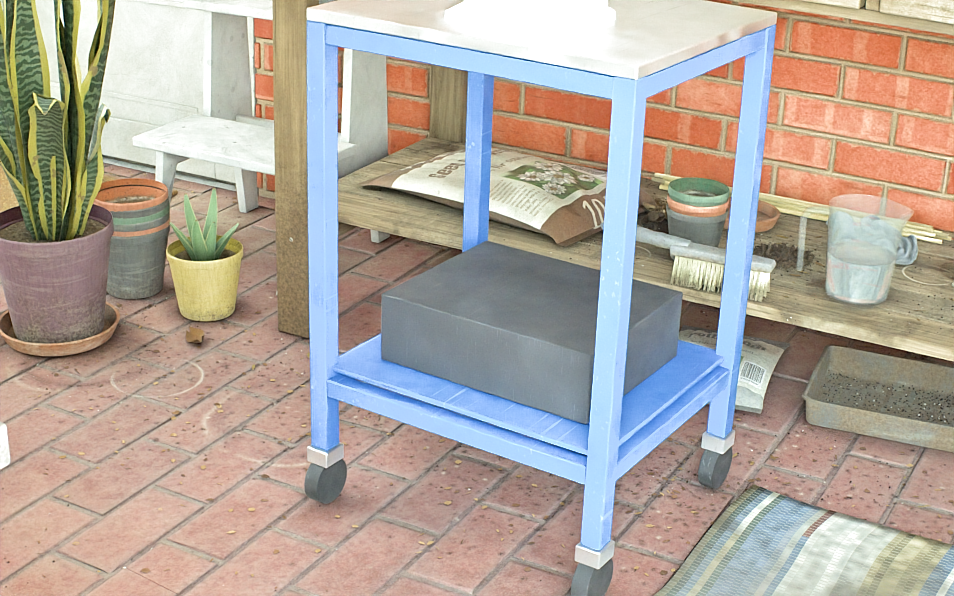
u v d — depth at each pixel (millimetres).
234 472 2170
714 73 2691
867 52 2539
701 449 2283
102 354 2523
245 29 3049
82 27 3407
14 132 2439
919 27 1917
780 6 2001
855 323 2168
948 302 2255
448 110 2934
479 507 2103
